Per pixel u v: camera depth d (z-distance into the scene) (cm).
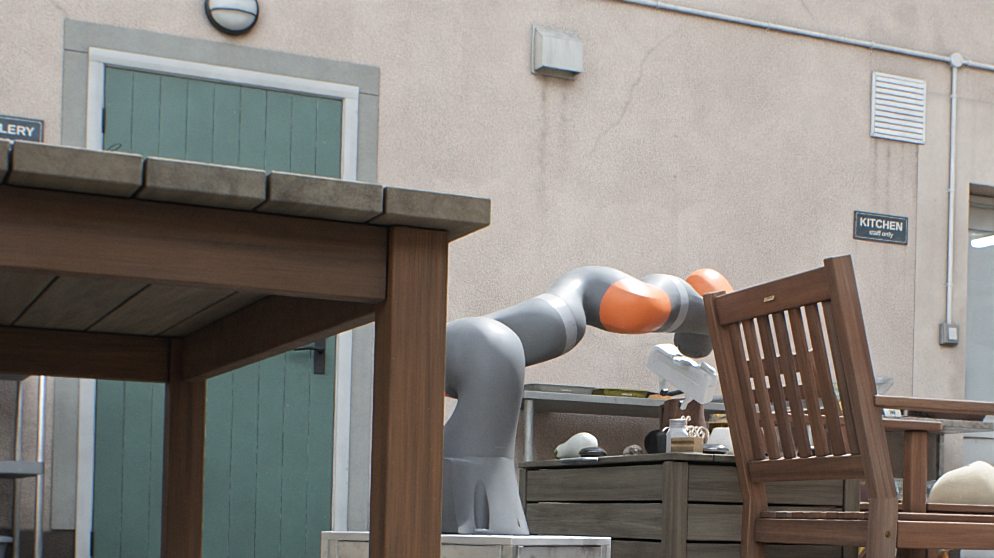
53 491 572.2
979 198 782.8
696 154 689.9
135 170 170.5
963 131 753.8
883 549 312.8
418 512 190.6
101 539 580.5
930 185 745.3
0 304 272.9
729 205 697.3
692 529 367.7
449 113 639.4
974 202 784.2
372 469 194.2
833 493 384.9
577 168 664.6
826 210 719.9
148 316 284.6
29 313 284.4
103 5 579.8
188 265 179.9
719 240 695.2
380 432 191.7
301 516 613.4
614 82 672.1
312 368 615.1
